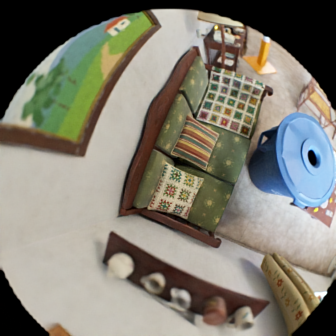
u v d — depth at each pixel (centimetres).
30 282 23.1
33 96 19.6
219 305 36.5
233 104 110.7
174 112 89.0
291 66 105.7
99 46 27.4
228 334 34.0
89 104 42.5
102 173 70.3
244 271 91.4
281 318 39.9
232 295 39.7
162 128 91.6
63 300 27.1
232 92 109.0
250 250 146.1
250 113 107.4
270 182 100.1
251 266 103.5
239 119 111.2
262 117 141.8
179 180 109.1
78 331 19.8
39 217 40.7
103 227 81.4
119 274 41.4
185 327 36.0
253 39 117.5
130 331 28.5
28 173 31.3
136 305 40.0
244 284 73.6
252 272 92.8
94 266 49.2
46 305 20.7
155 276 42.3
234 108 110.9
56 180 44.6
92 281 41.5
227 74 93.1
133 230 94.9
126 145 79.4
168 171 105.1
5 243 22.7
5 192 22.7
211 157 120.2
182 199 114.2
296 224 136.1
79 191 59.2
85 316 26.5
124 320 31.9
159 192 107.9
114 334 25.2
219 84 107.1
